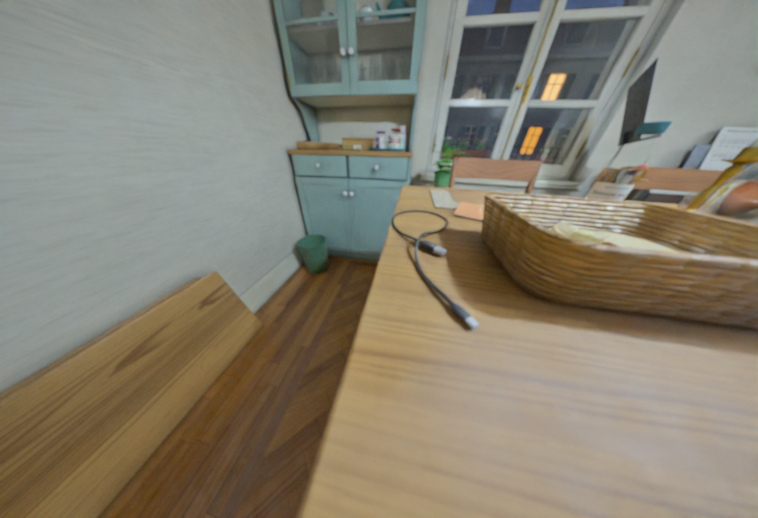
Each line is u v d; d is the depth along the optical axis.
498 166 0.726
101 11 0.409
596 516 0.064
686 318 0.141
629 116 0.794
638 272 0.119
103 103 0.431
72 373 0.399
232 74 0.730
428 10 0.944
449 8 0.926
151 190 0.537
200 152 0.655
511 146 1.254
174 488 0.461
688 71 0.882
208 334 0.675
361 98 1.034
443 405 0.094
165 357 0.554
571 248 0.123
